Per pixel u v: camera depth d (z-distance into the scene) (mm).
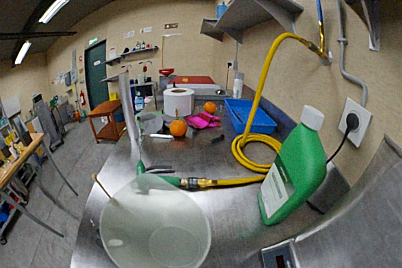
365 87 72
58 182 771
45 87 1437
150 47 2109
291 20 257
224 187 298
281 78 478
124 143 421
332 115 222
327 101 237
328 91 225
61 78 1803
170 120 537
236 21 582
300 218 189
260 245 159
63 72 1731
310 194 129
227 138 479
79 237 89
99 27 1478
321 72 235
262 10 325
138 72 2480
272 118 575
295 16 231
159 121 506
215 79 2261
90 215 160
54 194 572
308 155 127
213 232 197
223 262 136
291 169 155
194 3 1678
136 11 1560
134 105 2318
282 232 172
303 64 313
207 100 837
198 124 544
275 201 180
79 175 1073
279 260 80
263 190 239
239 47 942
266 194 221
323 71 224
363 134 87
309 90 316
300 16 206
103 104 1775
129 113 390
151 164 350
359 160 109
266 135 482
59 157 1172
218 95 814
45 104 888
